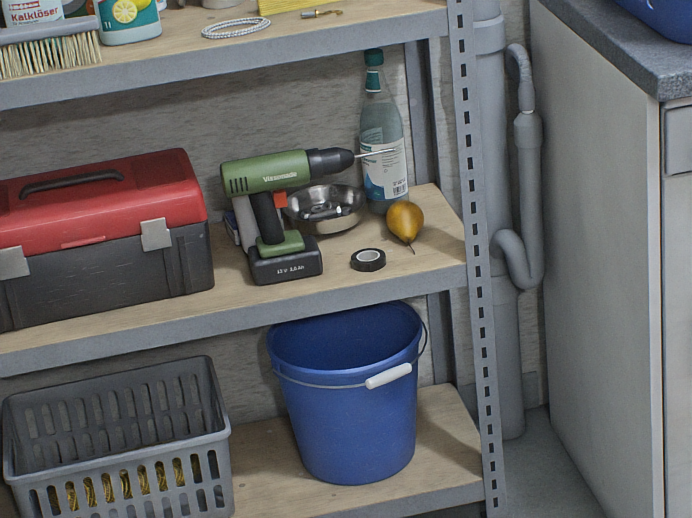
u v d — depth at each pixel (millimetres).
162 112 2511
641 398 2276
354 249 2454
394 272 2363
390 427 2538
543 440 2821
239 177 2288
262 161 2298
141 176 2361
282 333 2632
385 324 2673
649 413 2251
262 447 2723
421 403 2797
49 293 2312
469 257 2359
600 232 2322
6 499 2670
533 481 2708
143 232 2296
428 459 2630
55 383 2693
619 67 2097
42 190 2334
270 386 2788
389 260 2403
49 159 2508
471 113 2251
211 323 2319
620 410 2394
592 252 2383
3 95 2097
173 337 2316
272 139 2573
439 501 2558
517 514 2626
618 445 2443
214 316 2315
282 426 2779
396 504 2543
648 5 2107
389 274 2359
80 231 2277
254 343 2741
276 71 2521
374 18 2163
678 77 1963
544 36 2428
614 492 2518
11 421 2613
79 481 2434
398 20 2166
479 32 2458
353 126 2593
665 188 2101
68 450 2701
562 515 2610
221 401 2538
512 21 2569
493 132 2548
